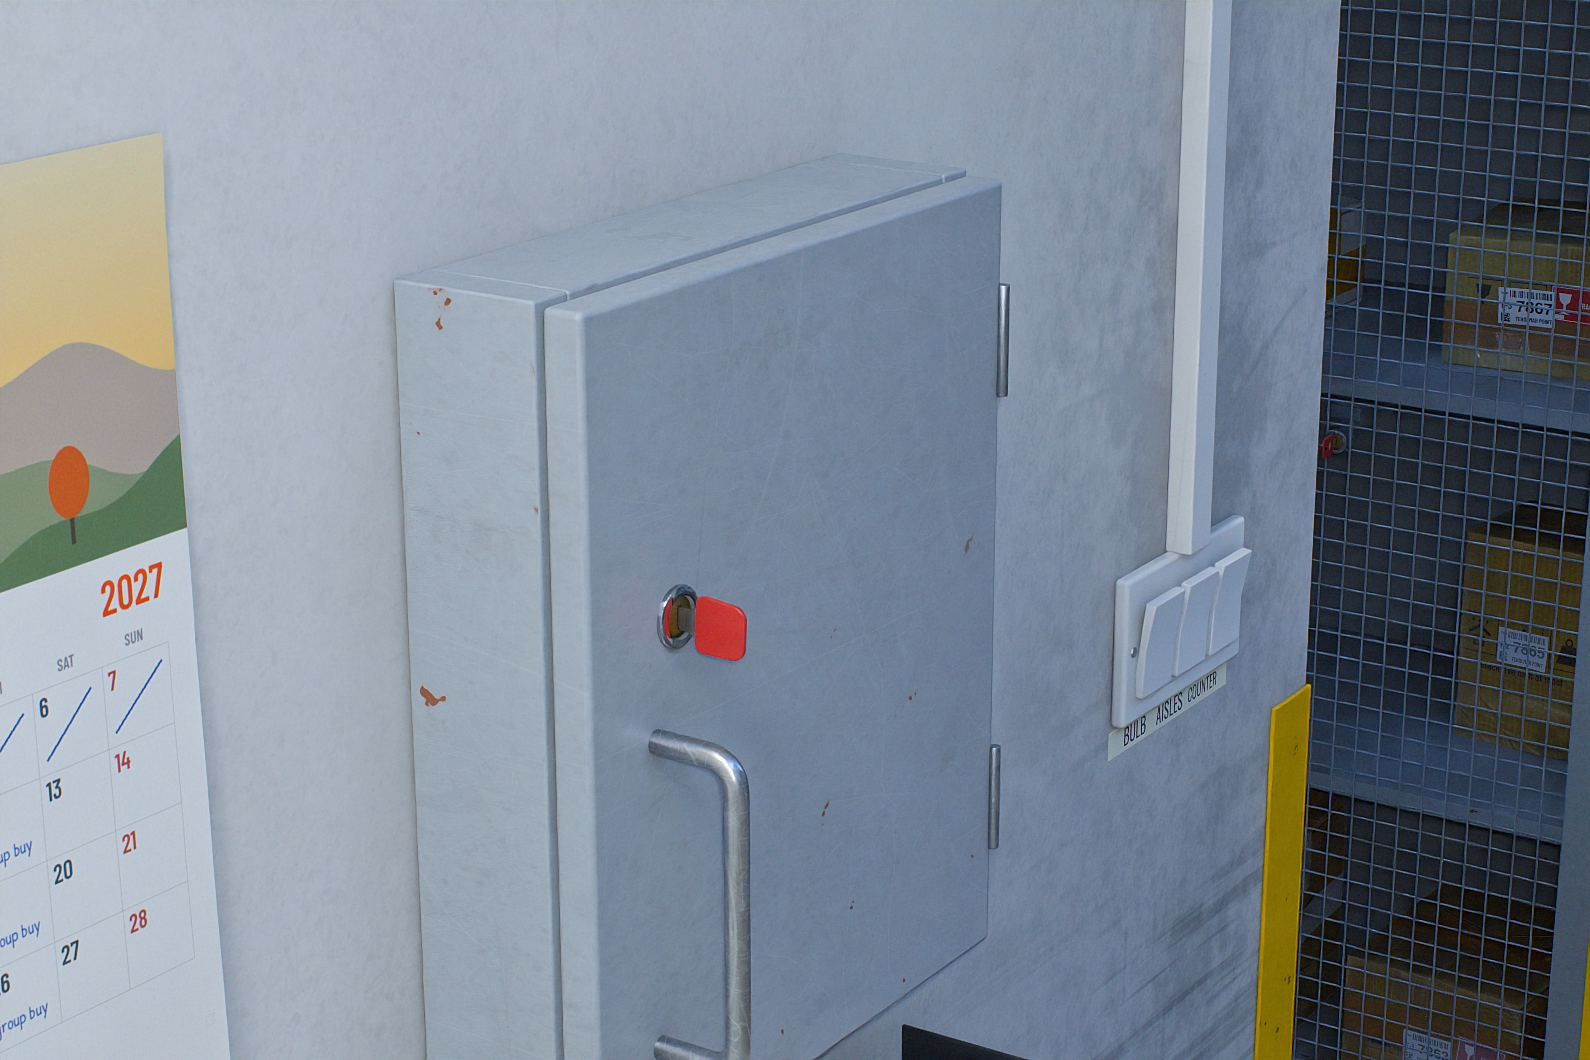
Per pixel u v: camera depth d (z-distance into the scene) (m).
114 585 1.013
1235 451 1.752
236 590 1.066
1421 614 3.666
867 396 1.232
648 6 1.210
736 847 1.131
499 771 1.137
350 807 1.138
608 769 1.122
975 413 1.309
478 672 1.130
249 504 1.064
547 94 1.166
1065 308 1.548
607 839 1.130
